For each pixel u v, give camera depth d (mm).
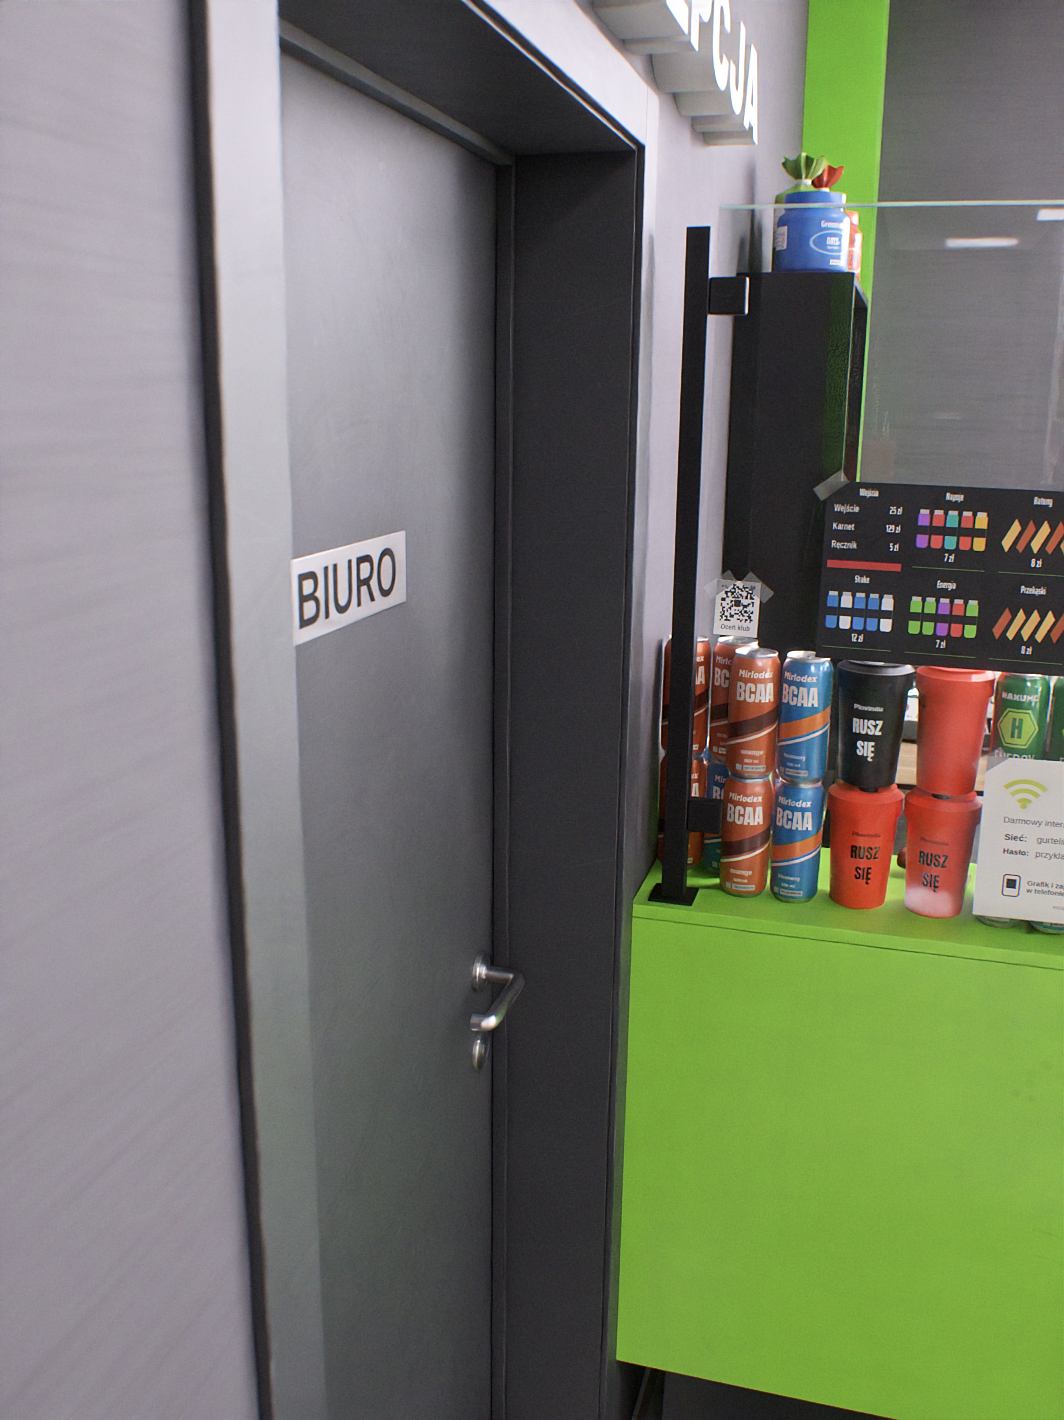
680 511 1570
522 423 1474
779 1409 1813
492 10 875
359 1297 1282
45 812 492
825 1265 1723
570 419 1457
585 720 1537
